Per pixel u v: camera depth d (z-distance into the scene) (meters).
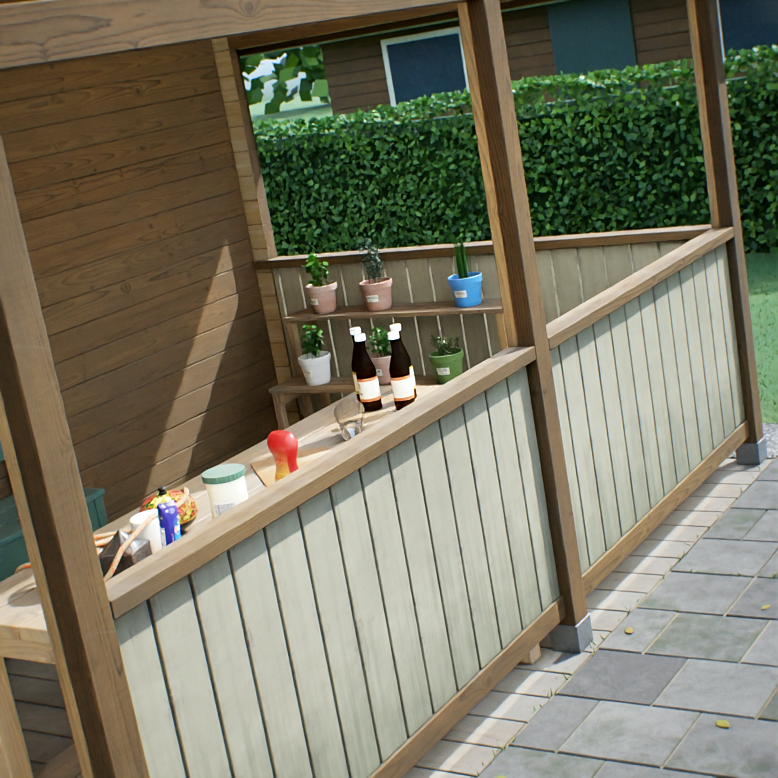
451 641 3.764
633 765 3.649
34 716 4.556
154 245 6.229
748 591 4.556
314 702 3.255
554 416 4.196
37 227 5.665
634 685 4.073
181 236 6.377
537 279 4.111
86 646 2.612
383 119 11.284
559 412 4.300
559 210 10.740
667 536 5.130
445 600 3.740
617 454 4.649
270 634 3.122
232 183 6.676
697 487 5.571
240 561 3.037
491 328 6.225
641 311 4.819
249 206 6.725
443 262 6.256
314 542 3.259
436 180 11.233
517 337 4.117
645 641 4.333
